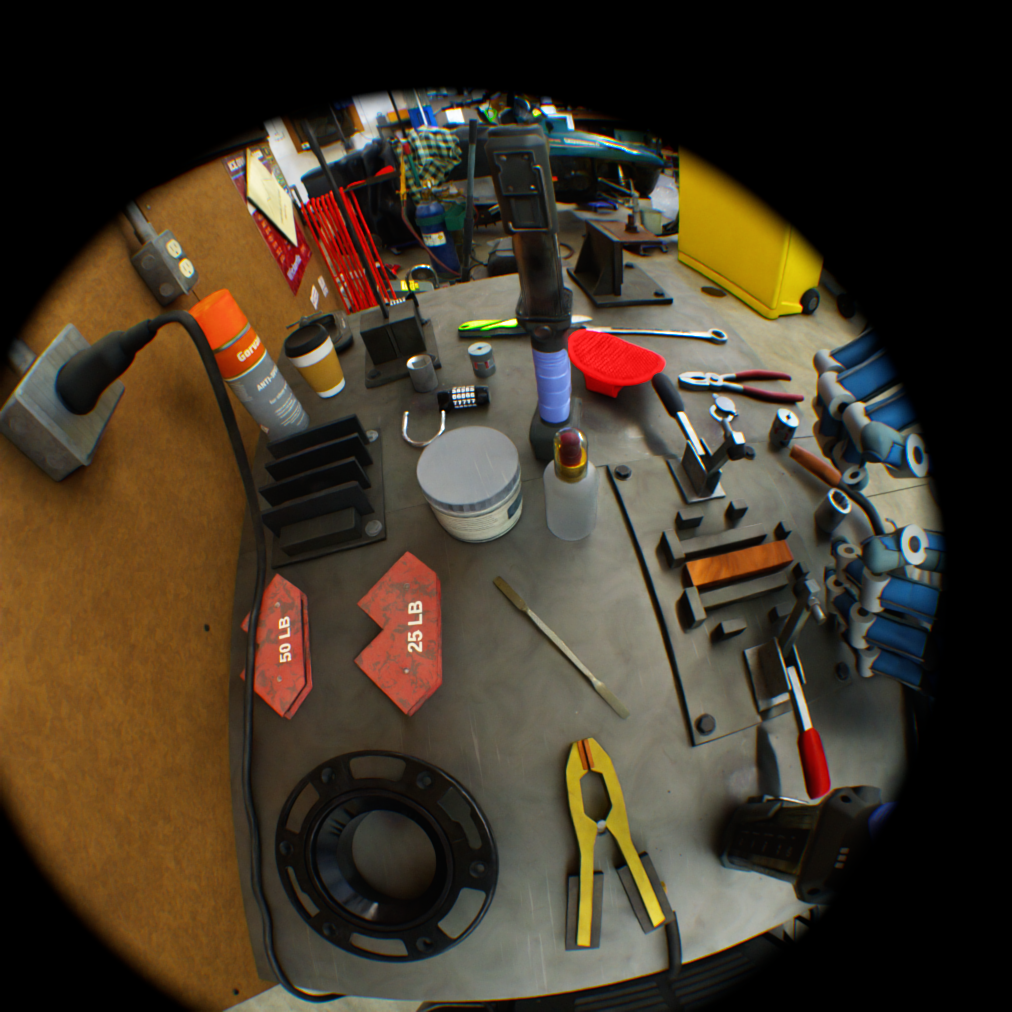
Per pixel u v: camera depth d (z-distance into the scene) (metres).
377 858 0.333
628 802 0.310
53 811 0.199
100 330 0.309
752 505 0.379
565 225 2.459
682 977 0.388
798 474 0.387
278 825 0.303
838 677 0.286
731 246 1.509
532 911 0.287
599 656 0.367
